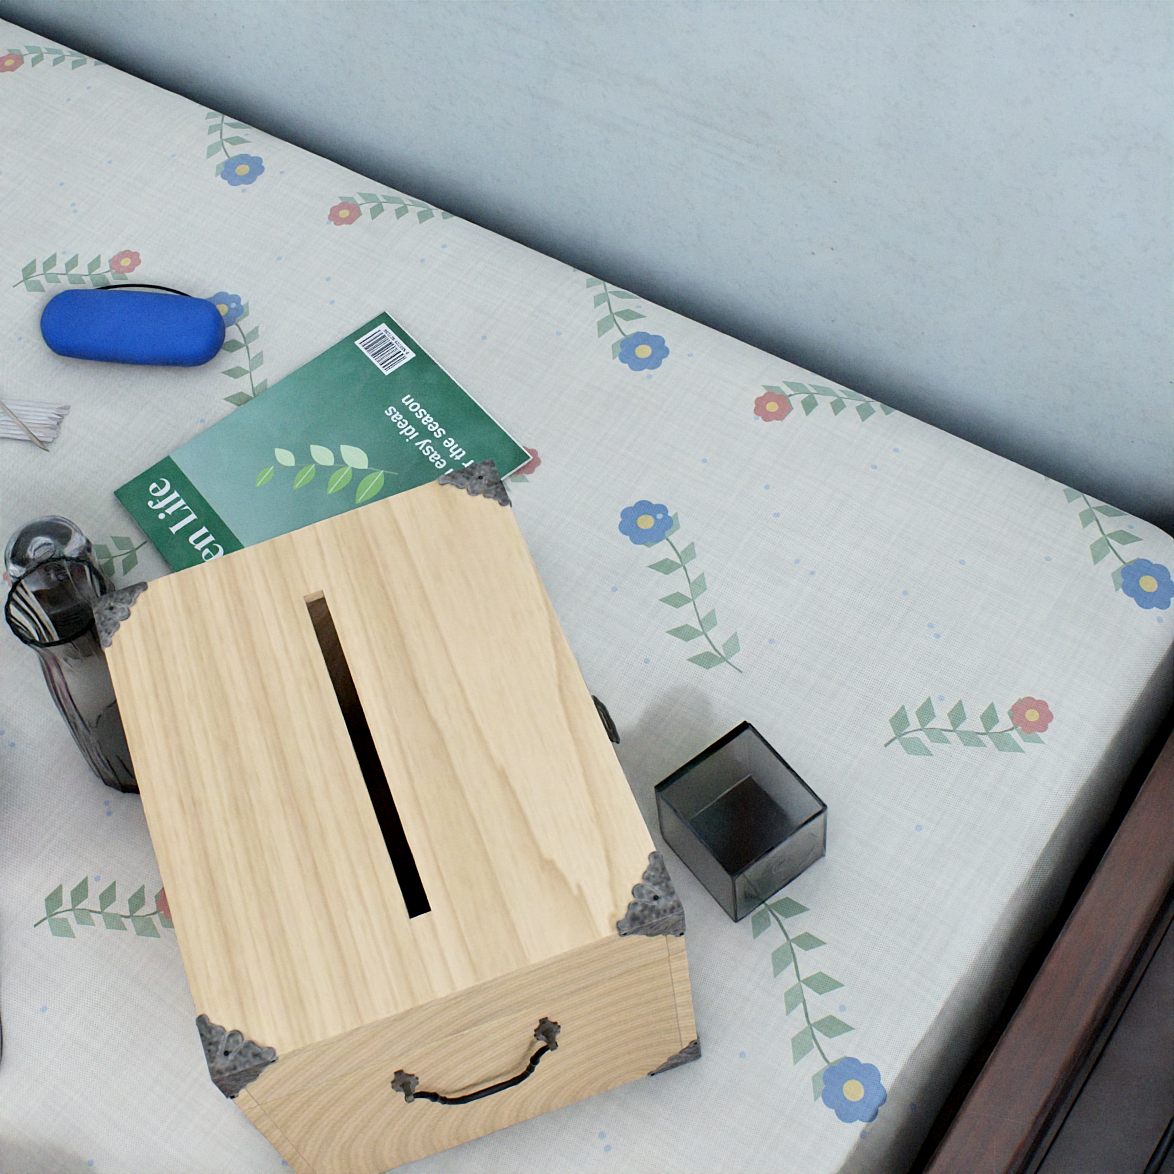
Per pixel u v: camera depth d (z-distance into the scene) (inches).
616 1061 43.88
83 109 69.21
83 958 49.60
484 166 65.86
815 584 52.80
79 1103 47.24
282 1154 41.82
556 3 56.64
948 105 49.66
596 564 54.37
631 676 52.10
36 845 51.80
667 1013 42.35
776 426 56.22
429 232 63.03
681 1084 45.29
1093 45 45.04
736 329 63.80
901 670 50.89
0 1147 46.83
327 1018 37.43
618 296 60.50
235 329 61.77
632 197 61.78
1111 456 56.37
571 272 61.62
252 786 40.76
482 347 59.73
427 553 43.61
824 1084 44.74
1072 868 48.61
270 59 69.30
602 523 55.08
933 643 51.22
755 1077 45.10
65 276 64.34
